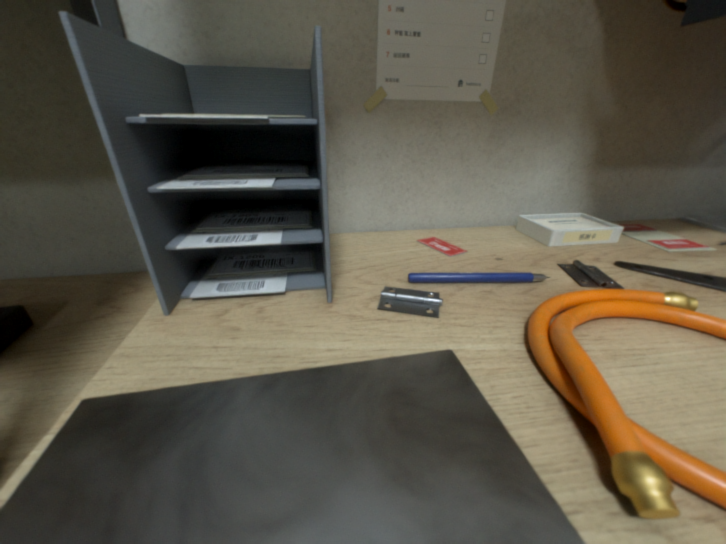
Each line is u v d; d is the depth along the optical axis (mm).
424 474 116
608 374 190
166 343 211
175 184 225
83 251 389
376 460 120
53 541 96
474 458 121
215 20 308
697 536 115
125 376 184
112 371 187
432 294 273
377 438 129
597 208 489
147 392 149
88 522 101
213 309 250
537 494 110
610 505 125
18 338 275
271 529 100
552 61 378
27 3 281
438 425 134
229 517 102
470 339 219
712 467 126
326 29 326
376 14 328
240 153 348
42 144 331
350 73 348
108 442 126
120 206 372
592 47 378
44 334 280
